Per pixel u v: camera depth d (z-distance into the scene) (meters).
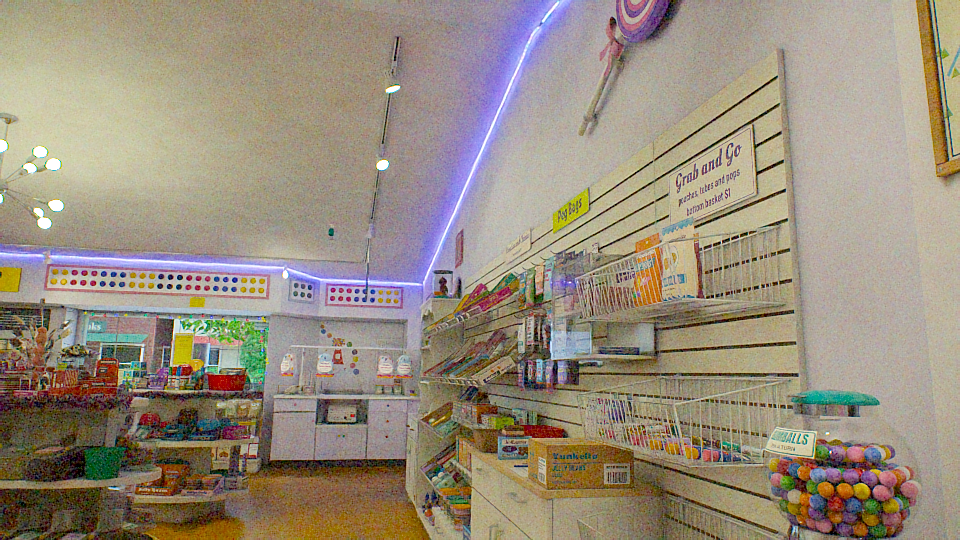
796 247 1.540
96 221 6.800
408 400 8.543
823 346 1.439
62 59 4.182
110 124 4.957
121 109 4.759
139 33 3.953
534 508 2.117
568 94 3.288
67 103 4.670
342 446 8.242
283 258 8.015
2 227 6.917
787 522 1.495
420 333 9.028
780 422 1.529
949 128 1.149
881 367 1.279
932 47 1.186
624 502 2.042
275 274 8.303
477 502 2.976
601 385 2.620
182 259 8.011
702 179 1.931
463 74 4.415
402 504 5.982
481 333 5.006
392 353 9.532
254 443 7.927
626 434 1.706
